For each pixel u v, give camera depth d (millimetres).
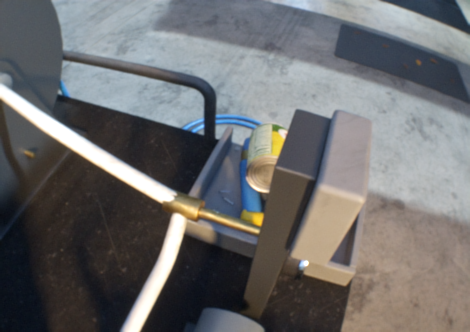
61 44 564
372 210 1242
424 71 2037
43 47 521
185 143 691
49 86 573
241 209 586
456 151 1513
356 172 223
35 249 501
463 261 1084
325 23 2381
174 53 1922
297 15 2436
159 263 356
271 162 541
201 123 1515
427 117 1683
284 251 300
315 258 273
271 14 2405
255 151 556
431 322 925
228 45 2016
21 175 529
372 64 2002
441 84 1950
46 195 578
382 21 2581
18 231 519
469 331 884
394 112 1680
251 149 575
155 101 1605
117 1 2514
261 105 1627
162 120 1515
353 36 2265
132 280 487
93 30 2134
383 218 1218
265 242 300
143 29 2137
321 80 1819
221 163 655
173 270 505
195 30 2141
